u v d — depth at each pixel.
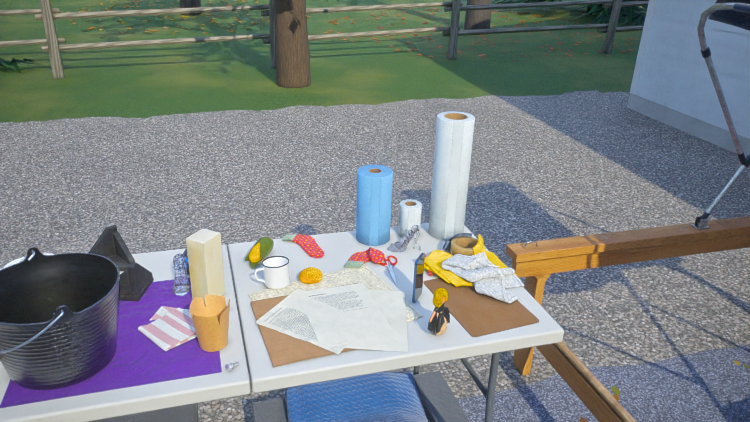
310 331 1.765
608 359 2.890
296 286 1.987
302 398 2.320
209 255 1.833
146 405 1.532
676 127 6.187
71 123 5.873
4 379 1.574
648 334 3.074
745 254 3.848
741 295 3.421
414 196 4.529
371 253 2.142
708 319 3.205
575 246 2.546
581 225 4.160
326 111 6.451
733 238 2.799
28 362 1.472
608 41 9.642
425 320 1.843
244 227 4.015
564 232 4.060
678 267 3.682
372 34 8.622
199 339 1.674
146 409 1.537
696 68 5.880
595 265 2.643
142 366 1.627
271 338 1.736
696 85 5.897
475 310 1.891
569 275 3.567
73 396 1.524
